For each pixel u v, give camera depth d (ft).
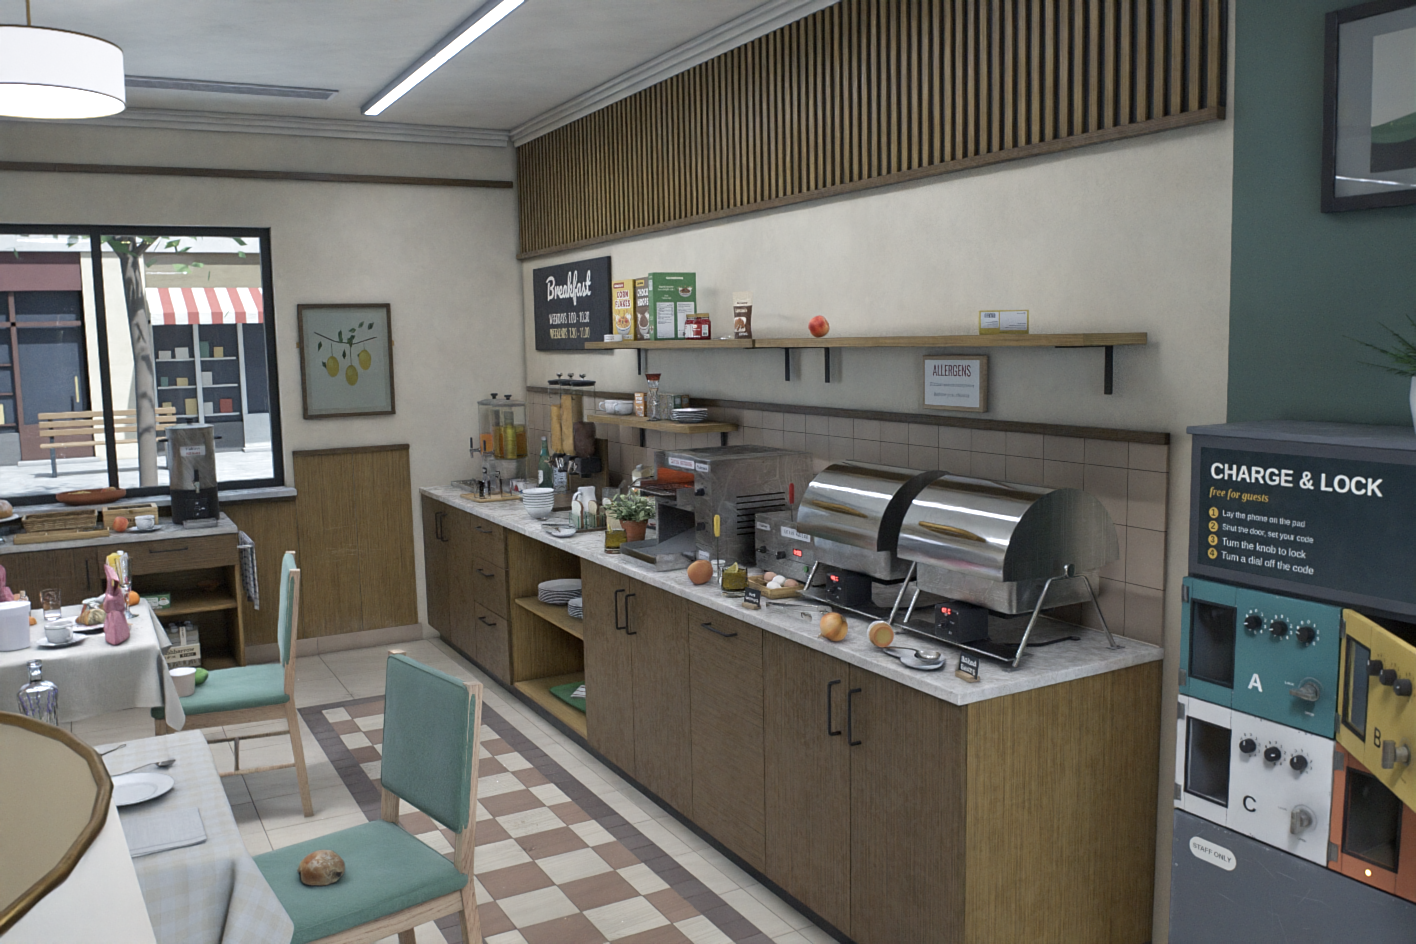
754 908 11.347
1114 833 9.537
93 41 11.104
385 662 20.471
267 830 13.375
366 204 20.744
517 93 18.454
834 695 10.016
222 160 19.500
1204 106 8.834
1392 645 6.359
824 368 13.656
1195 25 8.795
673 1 13.587
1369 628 6.678
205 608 18.325
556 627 18.051
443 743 8.925
